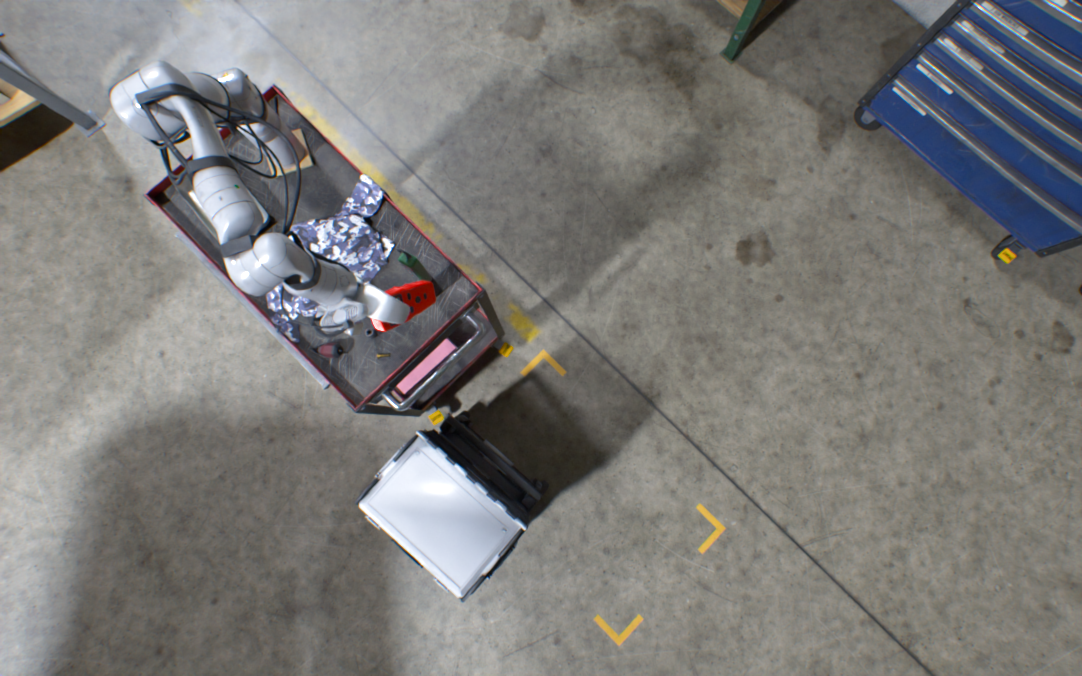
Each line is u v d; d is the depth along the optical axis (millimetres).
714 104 2580
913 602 2288
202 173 901
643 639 2256
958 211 2522
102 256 2448
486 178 2519
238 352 2397
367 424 2361
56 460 2328
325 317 1057
